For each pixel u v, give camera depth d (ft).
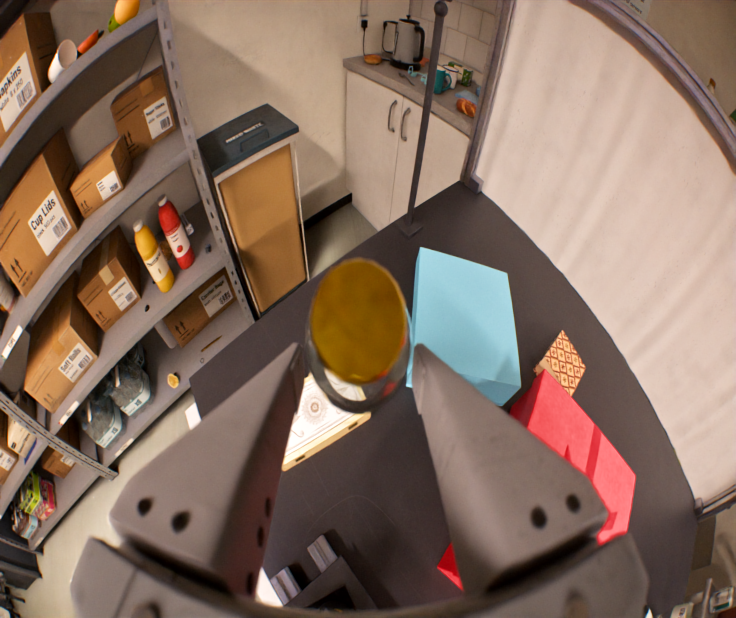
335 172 5.720
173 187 3.278
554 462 0.189
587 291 2.075
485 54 3.536
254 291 4.401
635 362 1.722
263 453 0.232
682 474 1.175
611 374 1.759
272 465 0.254
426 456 1.472
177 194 3.395
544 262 2.321
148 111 1.930
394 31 3.778
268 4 2.653
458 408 0.272
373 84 3.919
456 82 3.812
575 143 1.634
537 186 2.158
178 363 3.844
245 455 0.211
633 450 1.409
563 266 2.245
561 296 2.131
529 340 1.878
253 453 0.217
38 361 1.465
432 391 0.319
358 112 4.547
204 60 2.560
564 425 1.134
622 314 1.769
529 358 1.803
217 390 1.561
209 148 2.912
